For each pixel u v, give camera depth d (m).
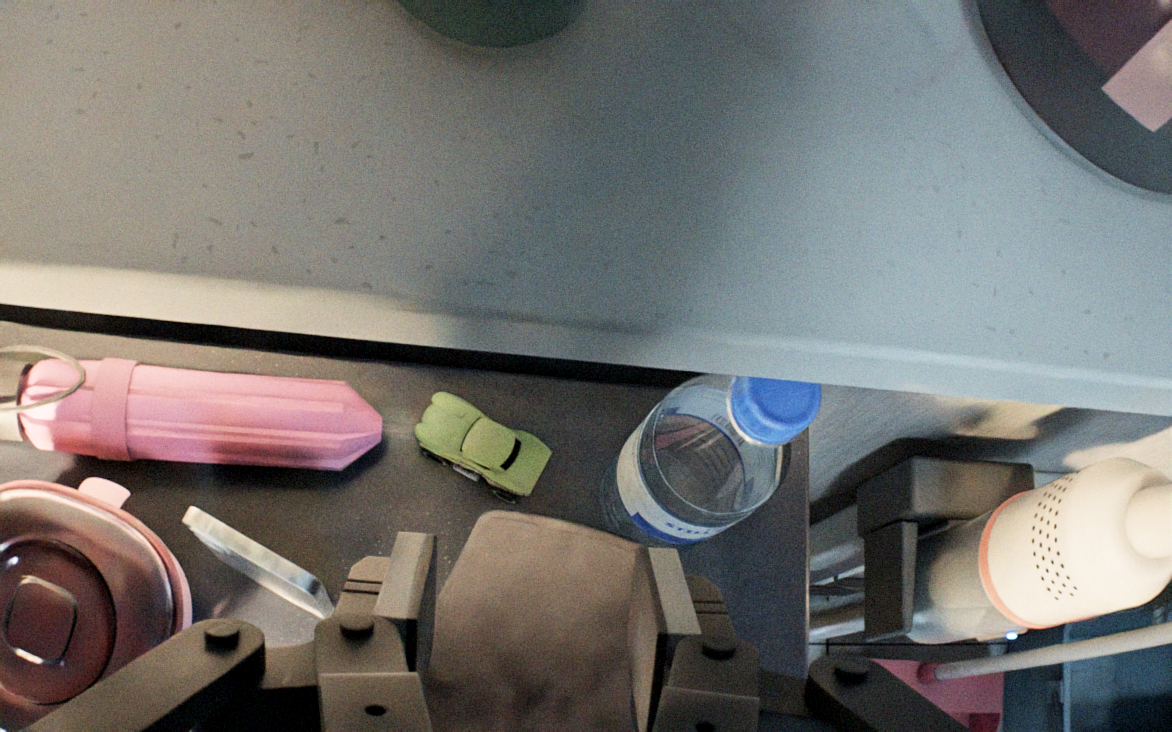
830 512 1.053
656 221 0.176
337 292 0.163
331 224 0.166
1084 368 0.184
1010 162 0.194
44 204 0.158
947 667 1.358
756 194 0.181
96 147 0.162
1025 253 0.188
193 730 0.144
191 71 0.169
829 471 0.894
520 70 0.180
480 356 0.654
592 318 0.169
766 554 0.615
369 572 0.184
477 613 0.456
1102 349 0.186
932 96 0.195
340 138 0.170
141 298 0.164
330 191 0.167
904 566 0.745
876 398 0.704
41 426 0.517
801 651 0.601
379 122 0.173
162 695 0.127
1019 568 0.612
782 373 0.186
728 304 0.174
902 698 0.144
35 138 0.161
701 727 0.127
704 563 0.607
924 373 0.183
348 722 0.120
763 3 0.195
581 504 0.605
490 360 0.660
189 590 0.549
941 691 1.430
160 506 0.560
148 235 0.160
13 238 0.155
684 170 0.180
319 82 0.173
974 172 0.192
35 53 0.165
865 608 0.798
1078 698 1.558
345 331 0.174
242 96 0.170
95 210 0.159
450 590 0.467
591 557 0.454
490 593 0.459
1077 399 0.195
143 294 0.162
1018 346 0.182
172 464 0.568
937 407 0.719
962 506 0.748
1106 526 0.545
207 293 0.161
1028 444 0.802
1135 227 0.196
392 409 0.601
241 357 0.594
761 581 0.609
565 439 0.614
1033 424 0.751
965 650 1.555
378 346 0.644
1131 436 0.777
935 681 1.390
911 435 0.785
